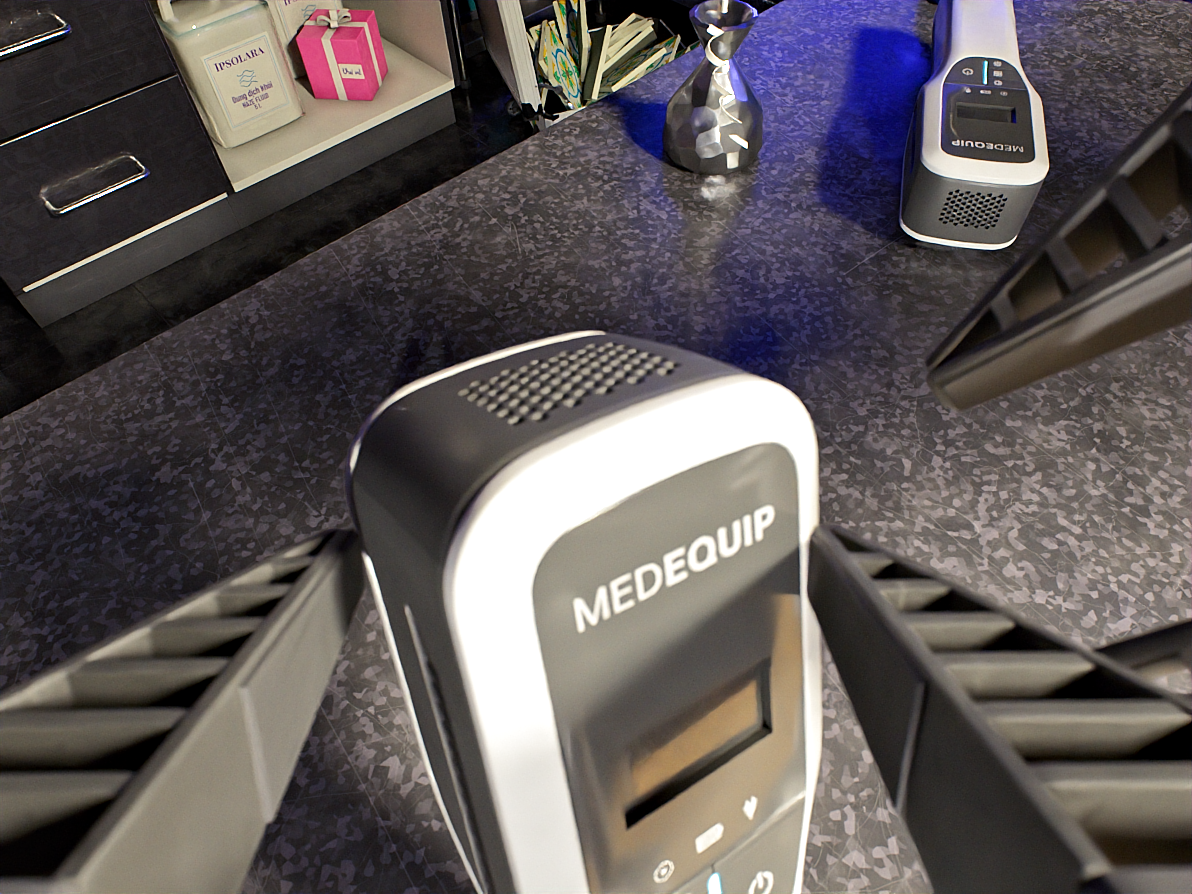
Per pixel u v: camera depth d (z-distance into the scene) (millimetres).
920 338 422
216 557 356
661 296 448
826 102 560
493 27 1645
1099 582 335
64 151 1328
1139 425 383
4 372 1468
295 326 443
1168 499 358
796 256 464
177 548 360
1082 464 370
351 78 1708
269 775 91
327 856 282
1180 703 81
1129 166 112
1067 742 80
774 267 459
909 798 91
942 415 390
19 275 1389
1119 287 109
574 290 453
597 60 1686
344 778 298
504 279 461
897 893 269
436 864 279
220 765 81
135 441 398
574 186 512
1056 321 113
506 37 1543
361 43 1666
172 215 1510
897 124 541
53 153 1319
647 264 465
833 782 291
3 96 1230
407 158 1835
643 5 2241
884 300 440
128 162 1404
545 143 542
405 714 311
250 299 458
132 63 1322
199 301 1566
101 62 1291
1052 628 323
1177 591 331
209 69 1528
